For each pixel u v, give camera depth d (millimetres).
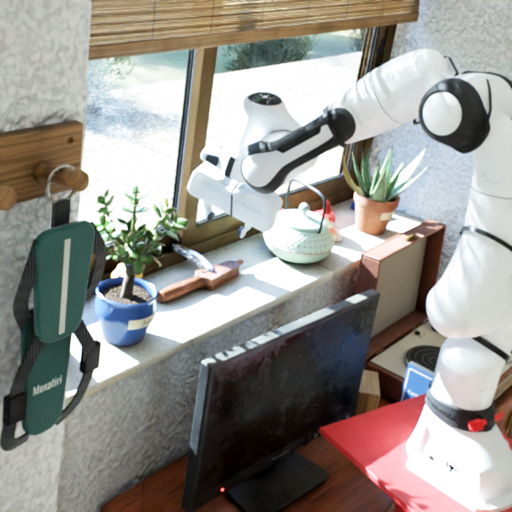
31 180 1028
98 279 1117
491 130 1467
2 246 1055
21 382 1065
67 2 1002
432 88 1464
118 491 1861
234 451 1752
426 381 2064
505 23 2329
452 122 1444
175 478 1905
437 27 2445
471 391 1605
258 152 1683
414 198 2610
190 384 1927
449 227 2563
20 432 1200
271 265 2184
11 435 1105
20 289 1014
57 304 1062
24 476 1239
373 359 2305
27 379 1071
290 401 1840
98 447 1751
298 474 1953
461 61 2426
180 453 2000
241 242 2280
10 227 1053
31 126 1024
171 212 1759
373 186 2404
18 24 964
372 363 2296
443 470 1651
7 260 1070
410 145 2577
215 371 1601
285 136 1655
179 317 1891
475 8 2369
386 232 2480
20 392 1074
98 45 1584
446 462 1644
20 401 1075
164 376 1837
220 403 1652
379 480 1632
